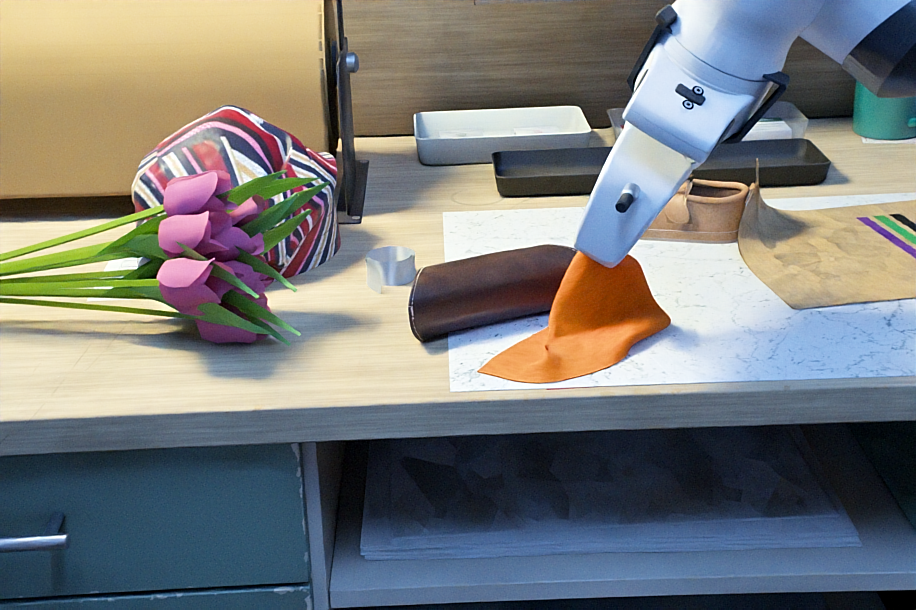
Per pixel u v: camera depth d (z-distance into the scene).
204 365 1.055
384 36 1.615
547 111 1.627
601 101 1.652
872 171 1.459
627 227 0.928
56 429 0.986
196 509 1.038
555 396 0.988
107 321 1.143
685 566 1.114
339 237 1.295
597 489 1.200
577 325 1.072
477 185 1.464
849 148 1.541
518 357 1.044
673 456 1.251
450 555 1.132
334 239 1.275
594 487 1.204
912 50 0.910
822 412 0.996
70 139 1.355
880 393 0.991
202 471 1.026
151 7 1.345
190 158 1.186
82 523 1.040
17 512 1.035
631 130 0.959
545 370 1.005
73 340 1.108
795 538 1.133
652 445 1.272
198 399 1.000
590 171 1.484
